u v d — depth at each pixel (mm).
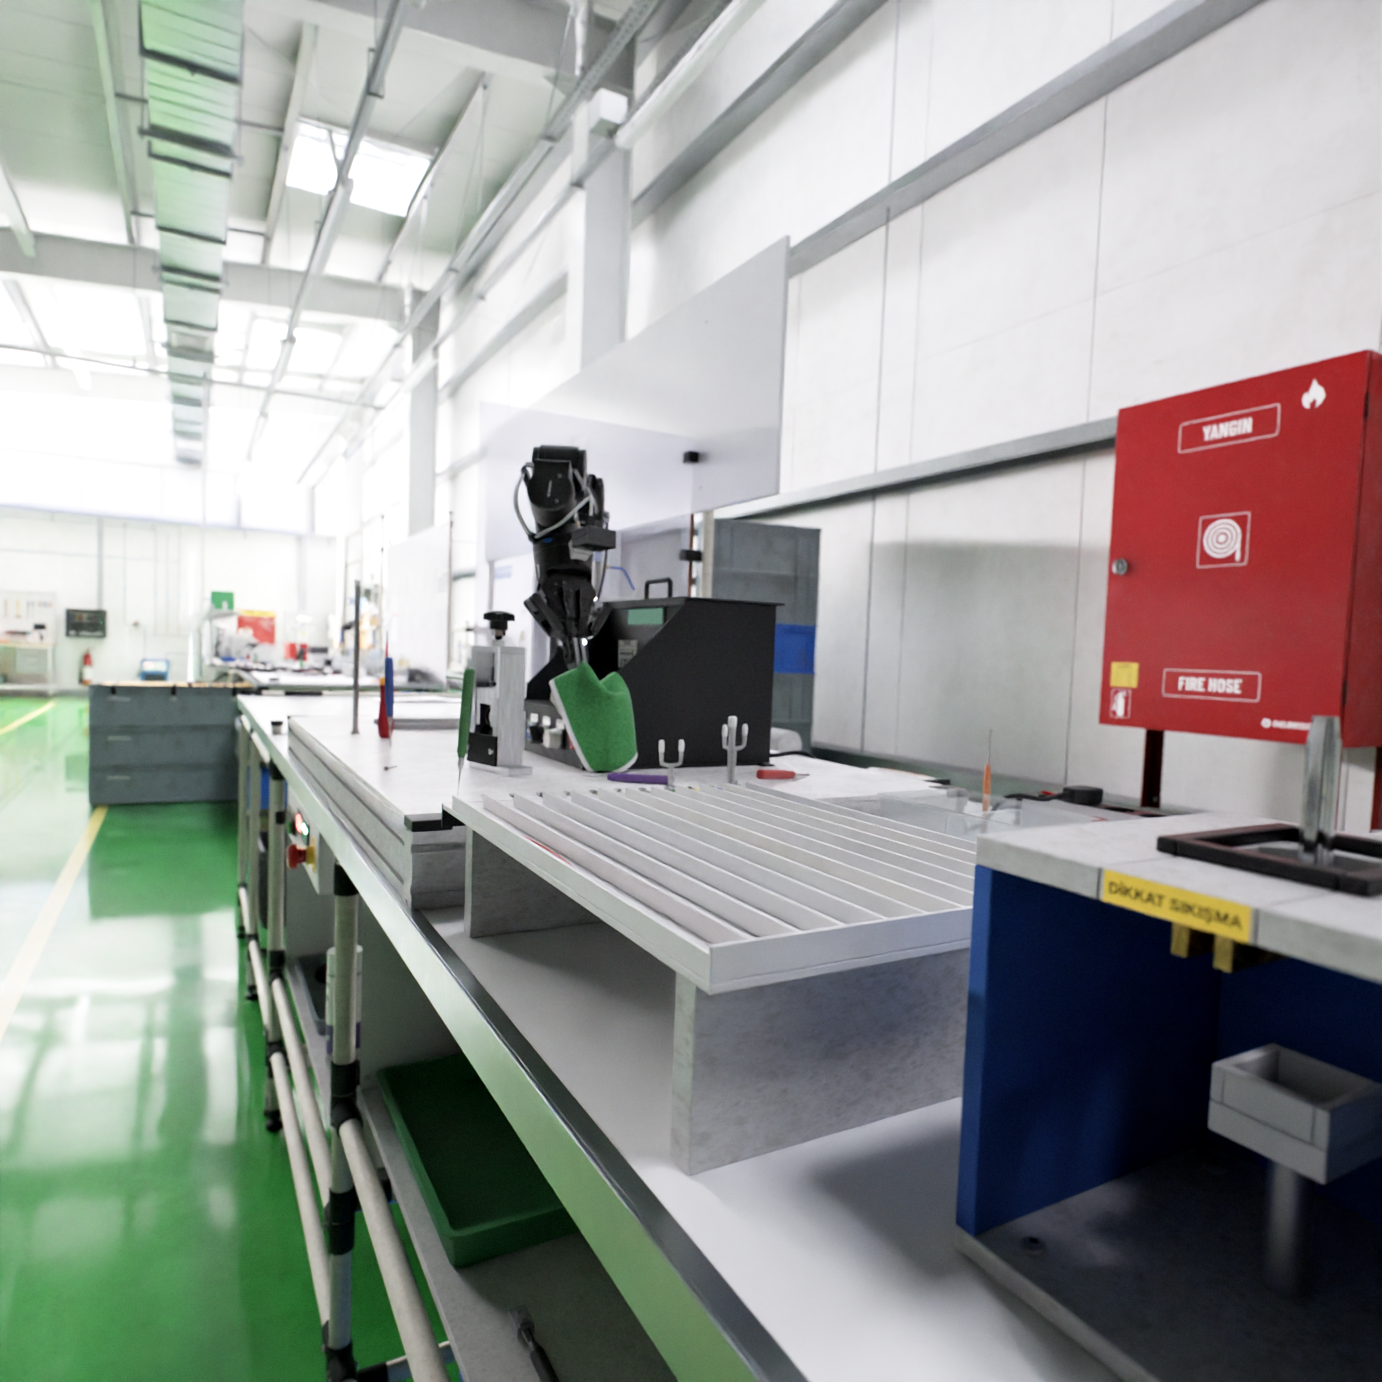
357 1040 1734
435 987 691
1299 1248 334
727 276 2211
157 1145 2110
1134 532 2777
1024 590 3710
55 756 8349
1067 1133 390
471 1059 602
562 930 769
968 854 607
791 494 4868
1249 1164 426
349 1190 1246
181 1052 2582
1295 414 2376
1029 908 368
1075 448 3495
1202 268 3070
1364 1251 365
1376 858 346
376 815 976
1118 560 2808
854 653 4652
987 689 3877
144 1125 2193
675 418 2442
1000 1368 310
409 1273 907
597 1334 814
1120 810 1257
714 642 1268
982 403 3915
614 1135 448
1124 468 2808
